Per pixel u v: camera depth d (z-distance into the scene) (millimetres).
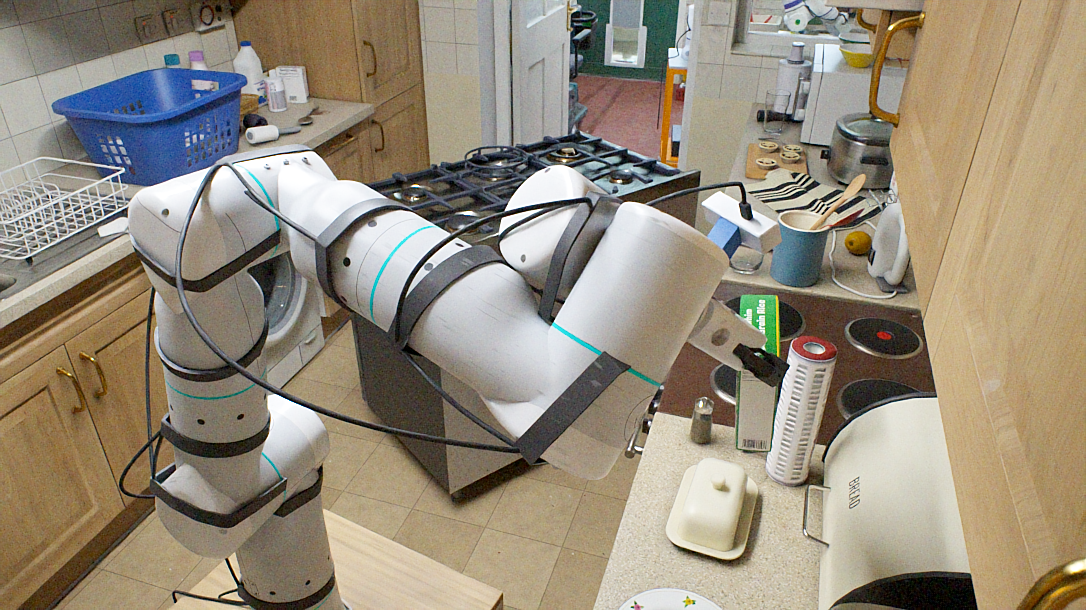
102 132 2284
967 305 557
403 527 2395
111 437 2157
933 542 959
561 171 652
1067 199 396
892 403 1226
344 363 3151
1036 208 440
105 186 2378
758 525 1205
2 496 1862
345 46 3068
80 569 2213
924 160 816
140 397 2239
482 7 3445
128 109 2567
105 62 2620
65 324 1956
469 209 2270
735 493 1181
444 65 3567
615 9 6803
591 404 578
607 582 1110
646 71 6996
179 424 836
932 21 930
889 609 849
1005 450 425
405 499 2498
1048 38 482
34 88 2390
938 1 918
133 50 2722
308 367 3125
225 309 751
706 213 807
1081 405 340
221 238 683
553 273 625
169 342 771
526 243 644
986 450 452
